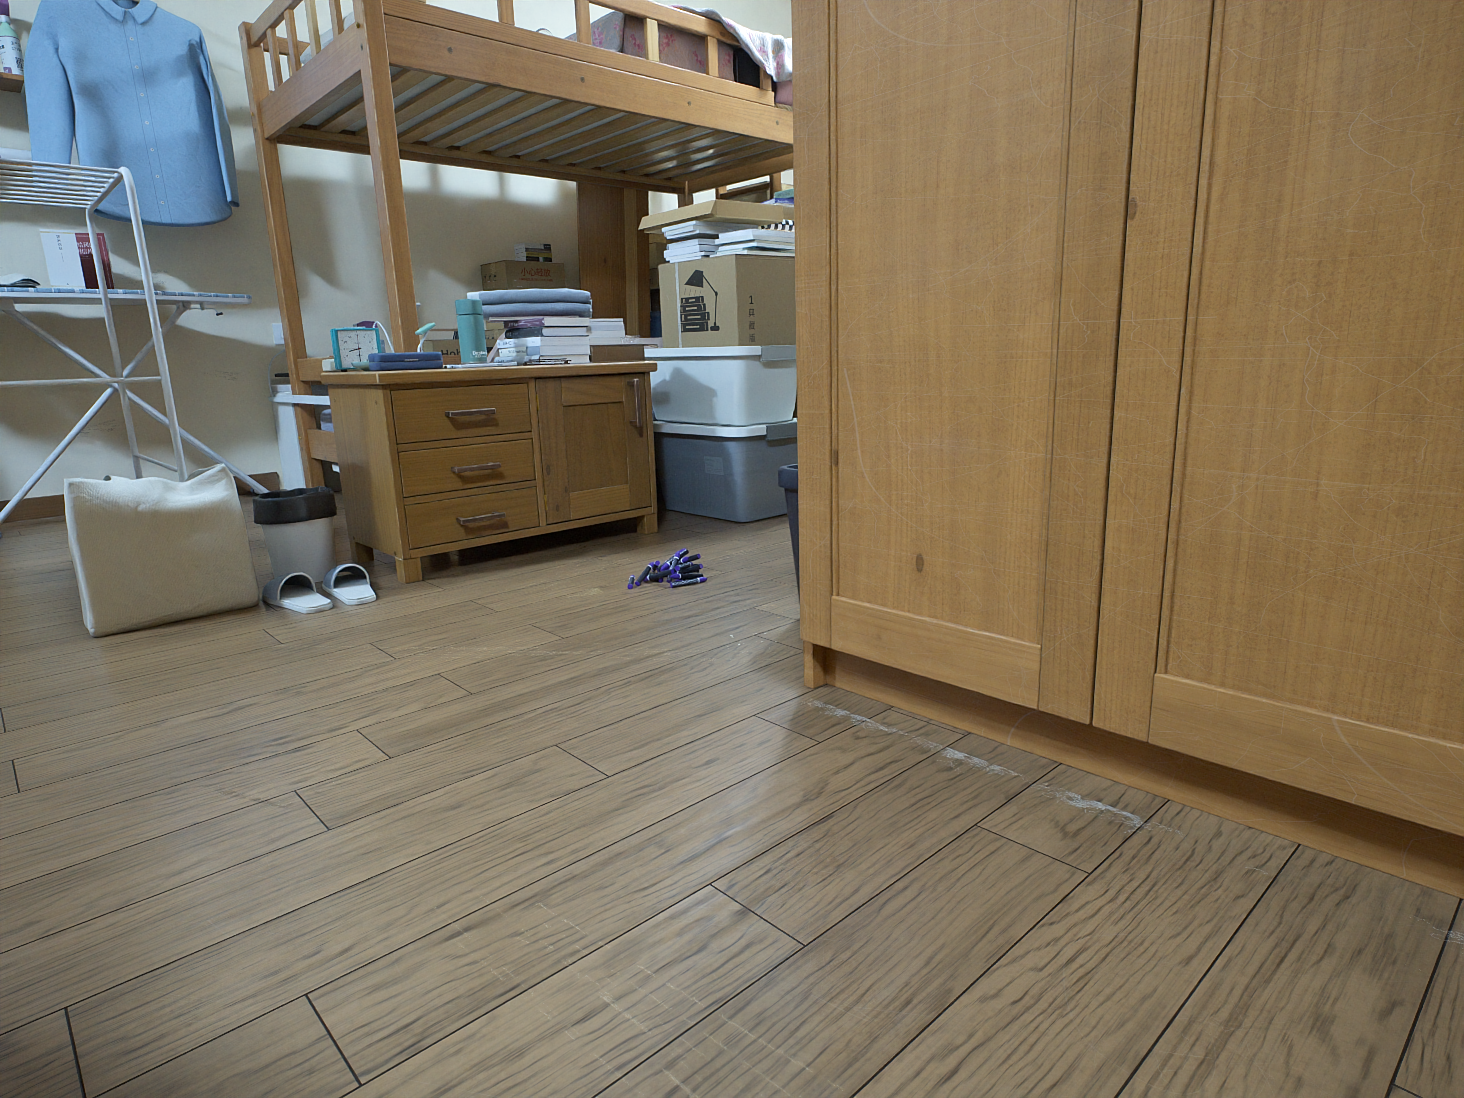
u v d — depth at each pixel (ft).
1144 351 2.785
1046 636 3.226
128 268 10.615
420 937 2.544
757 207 8.825
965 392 3.325
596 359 7.772
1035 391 3.113
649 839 3.020
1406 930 2.432
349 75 8.235
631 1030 2.165
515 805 3.282
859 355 3.672
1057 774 3.379
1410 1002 2.170
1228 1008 2.171
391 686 4.544
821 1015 2.193
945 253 3.282
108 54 9.615
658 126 11.083
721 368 8.439
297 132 10.582
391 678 4.660
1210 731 2.847
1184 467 2.782
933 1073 2.006
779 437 8.484
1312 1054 2.024
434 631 5.456
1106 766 3.323
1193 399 2.726
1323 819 2.794
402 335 8.309
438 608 5.967
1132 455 2.872
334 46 8.372
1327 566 2.536
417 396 6.507
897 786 3.328
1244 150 2.504
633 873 2.824
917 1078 1.994
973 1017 2.169
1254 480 2.639
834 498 3.902
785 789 3.334
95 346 10.506
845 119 3.510
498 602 6.066
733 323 8.254
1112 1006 2.190
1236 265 2.571
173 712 4.293
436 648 5.128
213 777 3.591
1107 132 2.749
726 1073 2.025
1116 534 2.960
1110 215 2.787
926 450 3.506
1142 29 2.622
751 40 10.703
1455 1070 1.967
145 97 9.874
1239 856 2.805
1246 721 2.758
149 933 2.603
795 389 8.837
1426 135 2.205
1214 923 2.488
